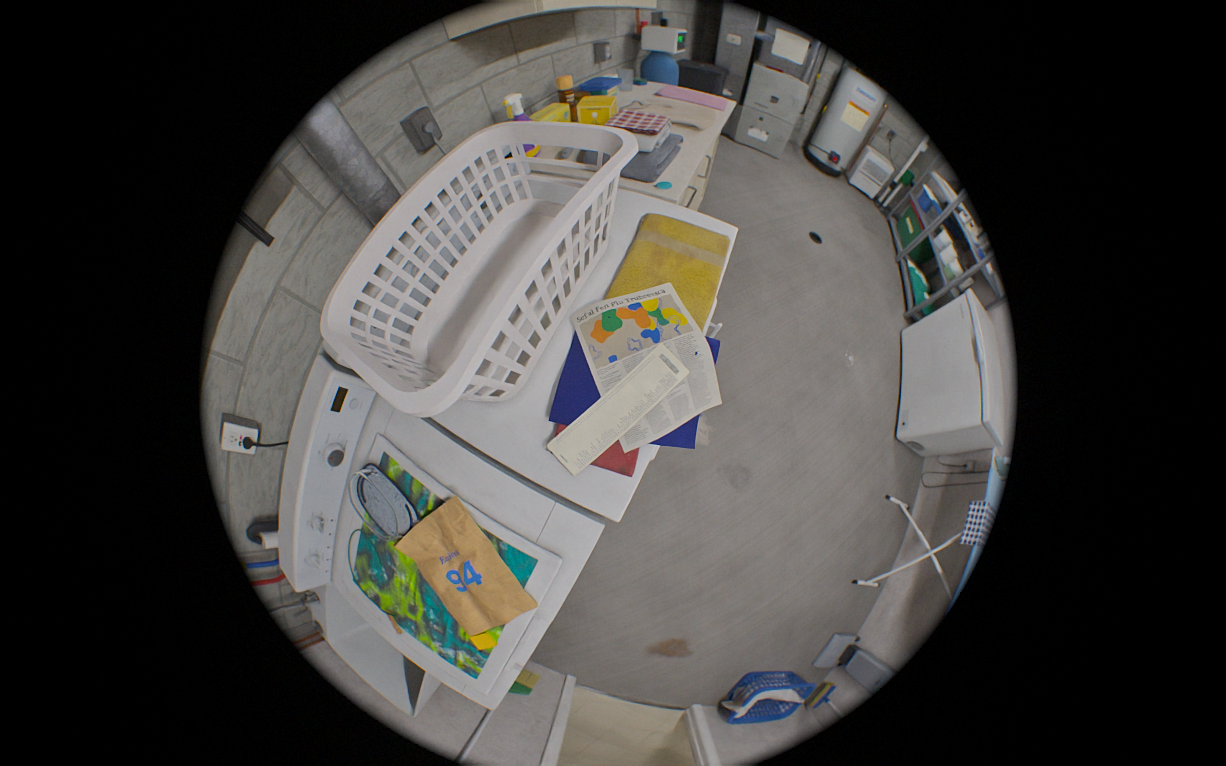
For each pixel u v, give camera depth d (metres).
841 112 1.092
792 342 1.465
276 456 0.376
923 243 1.253
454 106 0.442
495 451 0.495
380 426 0.516
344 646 0.423
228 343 0.188
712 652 1.059
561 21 0.384
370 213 0.409
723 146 1.969
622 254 0.581
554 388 0.517
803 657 0.953
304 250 0.324
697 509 1.287
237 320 0.201
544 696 0.820
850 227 1.704
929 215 1.088
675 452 1.360
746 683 0.948
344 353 0.274
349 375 0.441
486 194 0.510
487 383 0.362
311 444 0.362
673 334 0.494
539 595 0.409
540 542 0.453
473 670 0.355
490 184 0.563
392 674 0.466
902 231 1.511
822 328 1.478
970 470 0.662
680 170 0.660
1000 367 0.490
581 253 0.445
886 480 1.213
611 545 1.266
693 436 0.520
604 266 0.575
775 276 1.574
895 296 1.525
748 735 0.561
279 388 0.370
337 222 0.375
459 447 0.499
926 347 1.092
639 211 0.613
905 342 1.343
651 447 0.485
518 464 0.488
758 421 1.372
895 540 1.089
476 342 0.263
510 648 0.377
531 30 0.360
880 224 1.739
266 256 0.226
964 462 0.742
